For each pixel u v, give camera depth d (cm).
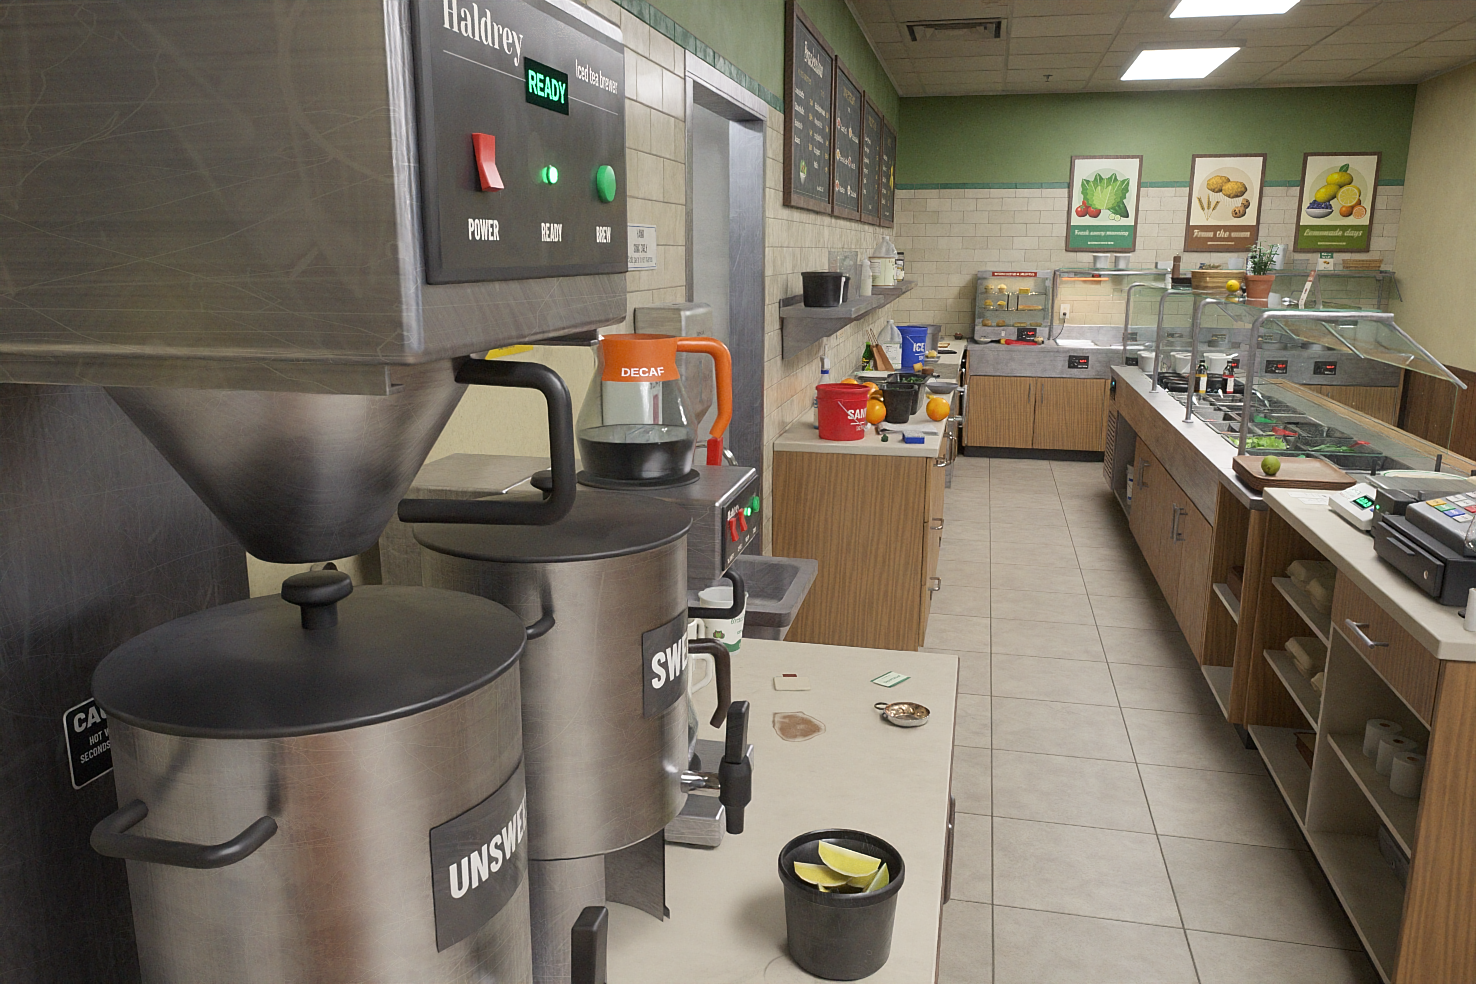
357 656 64.6
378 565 145.7
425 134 46.7
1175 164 860.5
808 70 440.0
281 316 48.6
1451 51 694.9
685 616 102.4
